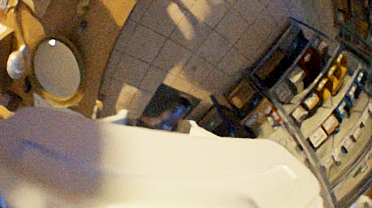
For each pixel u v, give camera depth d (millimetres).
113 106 1483
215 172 56
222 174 55
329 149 824
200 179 52
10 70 134
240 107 1581
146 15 957
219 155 70
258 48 1432
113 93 1371
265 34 1315
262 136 1567
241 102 1586
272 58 1350
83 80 335
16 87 241
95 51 338
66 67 296
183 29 1126
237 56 1451
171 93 1579
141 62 1239
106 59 368
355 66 1399
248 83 1568
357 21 591
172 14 1008
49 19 198
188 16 1051
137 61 1220
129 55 1157
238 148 82
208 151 72
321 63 1086
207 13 1063
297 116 1016
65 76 312
